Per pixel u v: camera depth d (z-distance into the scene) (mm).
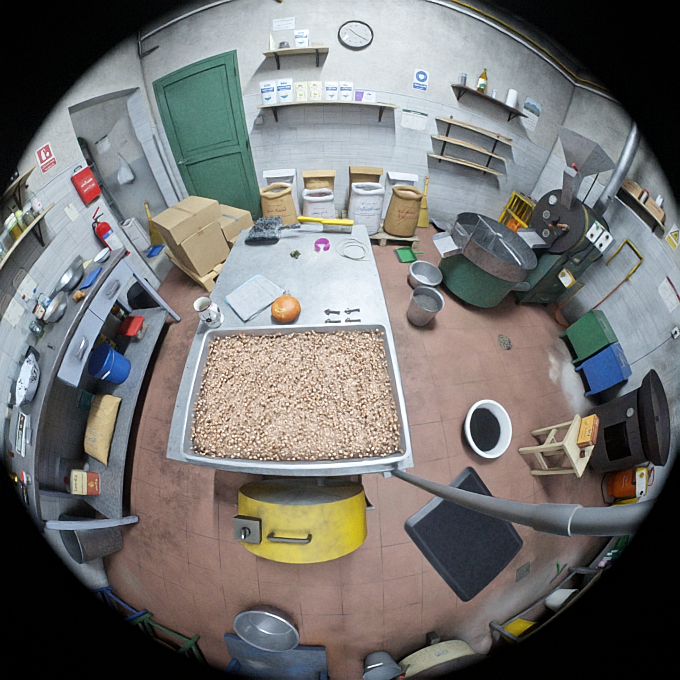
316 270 793
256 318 660
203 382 506
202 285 1806
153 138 1201
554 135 1120
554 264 1259
